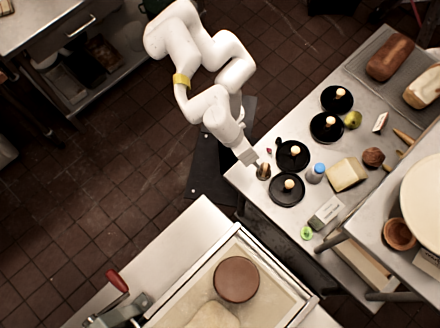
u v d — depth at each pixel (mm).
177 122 2466
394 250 843
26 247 2189
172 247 1300
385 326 2038
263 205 1351
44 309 2073
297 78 2581
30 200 2287
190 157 2381
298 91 2546
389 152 1420
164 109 2500
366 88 1517
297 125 1460
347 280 1261
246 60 1375
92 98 2251
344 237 961
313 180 1344
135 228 2226
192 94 2540
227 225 1326
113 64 2241
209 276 1178
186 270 1273
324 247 1158
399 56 1457
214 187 2298
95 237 2210
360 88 1517
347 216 1290
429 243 750
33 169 2356
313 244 1302
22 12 1654
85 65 2330
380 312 2063
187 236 1313
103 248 2186
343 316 2057
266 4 2805
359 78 1509
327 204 1223
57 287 2112
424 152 925
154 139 2425
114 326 968
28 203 2281
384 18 2759
